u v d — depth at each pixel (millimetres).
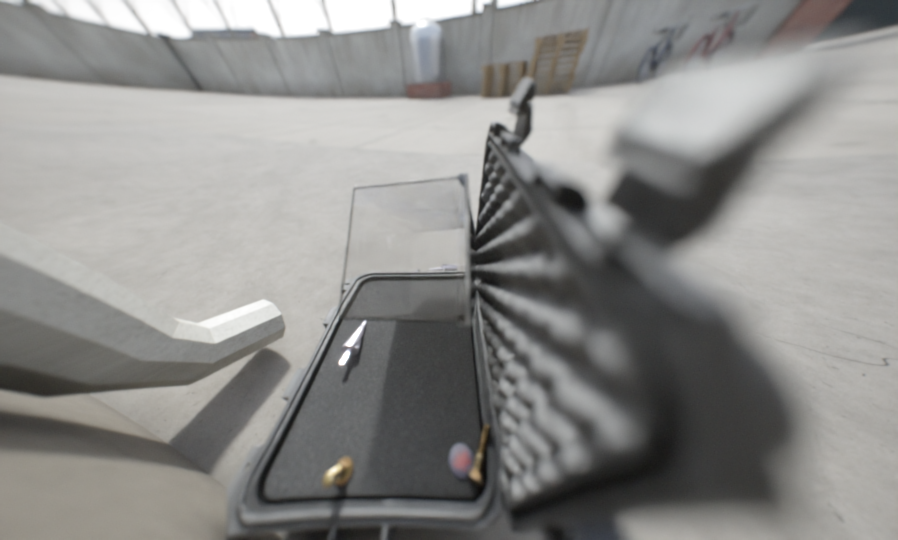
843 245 785
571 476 118
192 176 1689
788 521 56
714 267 726
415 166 1762
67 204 1296
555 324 132
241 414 461
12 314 274
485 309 381
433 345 419
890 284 666
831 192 1041
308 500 299
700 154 74
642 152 93
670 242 93
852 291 649
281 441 322
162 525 242
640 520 88
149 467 330
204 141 2712
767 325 573
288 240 964
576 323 123
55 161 1906
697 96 82
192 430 451
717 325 59
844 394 472
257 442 425
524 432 191
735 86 75
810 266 719
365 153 2167
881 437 431
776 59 70
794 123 68
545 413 156
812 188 1079
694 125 79
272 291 723
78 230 1079
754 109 68
